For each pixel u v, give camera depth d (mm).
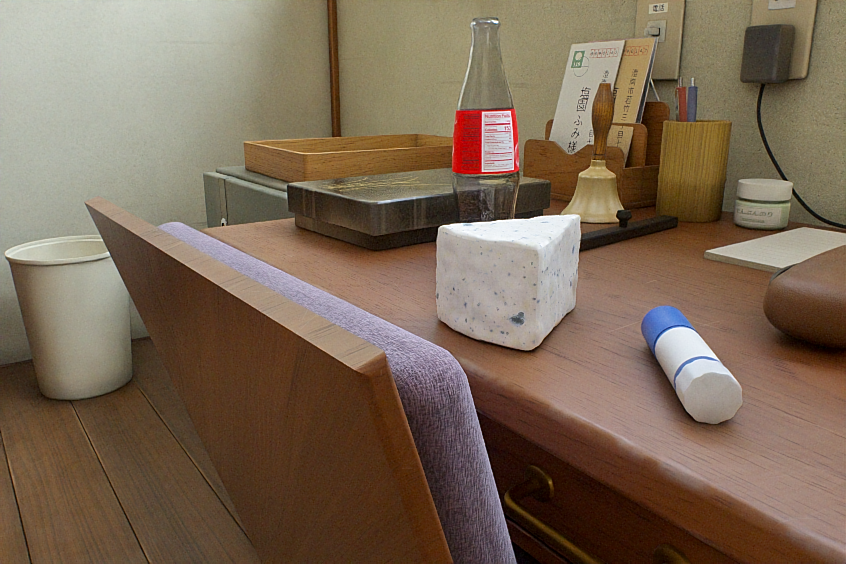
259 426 382
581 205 824
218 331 353
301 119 1700
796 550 251
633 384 375
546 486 397
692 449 308
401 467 232
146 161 1514
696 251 673
